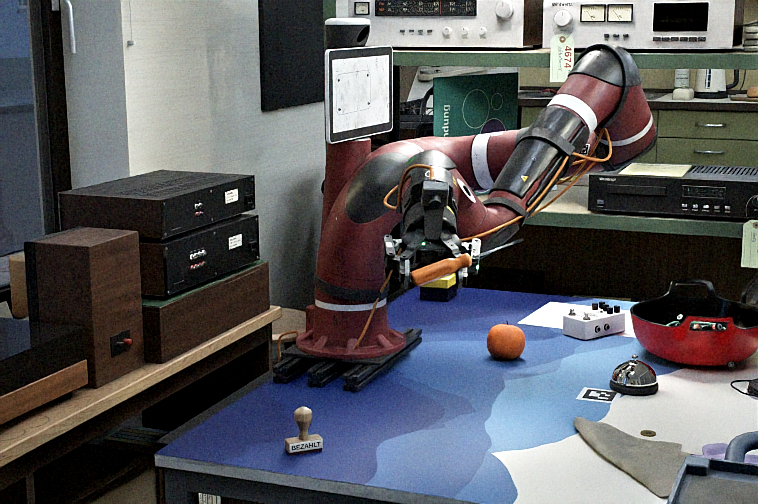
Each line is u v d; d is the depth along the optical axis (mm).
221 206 2822
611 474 1720
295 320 3441
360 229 2125
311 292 4356
